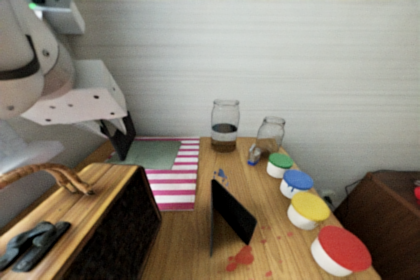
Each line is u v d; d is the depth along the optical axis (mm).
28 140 357
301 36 442
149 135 648
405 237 589
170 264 244
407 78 508
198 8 407
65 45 445
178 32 438
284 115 590
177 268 240
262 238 280
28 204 345
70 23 180
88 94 186
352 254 216
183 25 429
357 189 784
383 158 717
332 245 226
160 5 404
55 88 152
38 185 364
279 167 387
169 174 418
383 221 665
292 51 464
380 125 613
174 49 463
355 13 411
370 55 469
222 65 488
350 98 549
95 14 416
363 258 212
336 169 762
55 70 142
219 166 455
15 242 110
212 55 472
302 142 665
